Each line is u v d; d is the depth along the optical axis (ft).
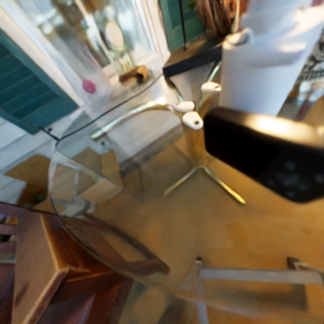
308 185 0.230
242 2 2.304
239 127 0.270
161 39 2.731
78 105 2.644
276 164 0.258
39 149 2.943
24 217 1.521
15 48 1.803
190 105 0.721
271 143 0.234
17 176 3.004
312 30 0.257
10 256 2.893
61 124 2.836
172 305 0.678
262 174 0.314
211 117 0.324
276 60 0.273
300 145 0.196
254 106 0.405
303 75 0.487
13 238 2.627
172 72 1.251
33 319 0.609
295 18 0.302
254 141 0.263
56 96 2.390
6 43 1.742
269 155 0.257
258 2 0.274
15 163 2.877
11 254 2.871
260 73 0.326
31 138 2.726
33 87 2.142
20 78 2.030
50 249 0.840
